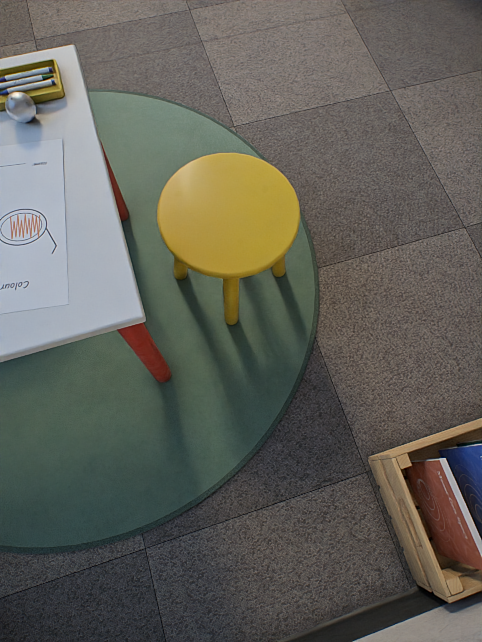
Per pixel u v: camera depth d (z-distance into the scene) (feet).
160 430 3.248
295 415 3.329
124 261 2.028
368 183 4.046
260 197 2.850
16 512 3.039
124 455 3.183
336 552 3.028
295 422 3.312
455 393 3.419
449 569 2.915
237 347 3.474
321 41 4.626
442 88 4.456
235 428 3.267
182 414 3.291
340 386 3.412
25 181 2.155
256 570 2.978
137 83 4.367
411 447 2.770
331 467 3.212
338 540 3.053
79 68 2.410
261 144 4.160
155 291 3.613
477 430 3.290
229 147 4.115
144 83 4.370
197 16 4.699
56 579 2.939
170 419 3.276
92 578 2.936
